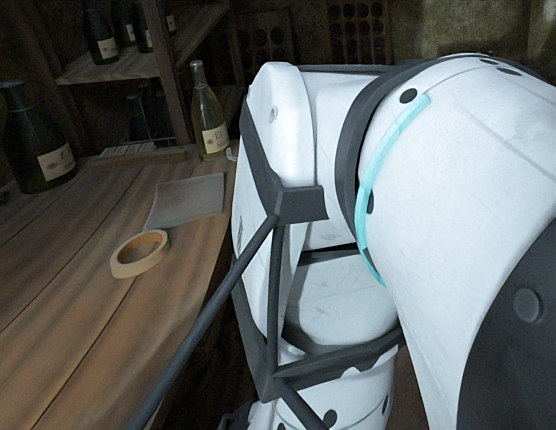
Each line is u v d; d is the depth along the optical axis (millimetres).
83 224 1036
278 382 226
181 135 1425
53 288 897
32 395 755
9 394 767
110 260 900
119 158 1215
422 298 116
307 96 209
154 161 1233
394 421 1337
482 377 89
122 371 743
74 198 1124
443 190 120
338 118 186
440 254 112
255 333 241
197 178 1138
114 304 841
